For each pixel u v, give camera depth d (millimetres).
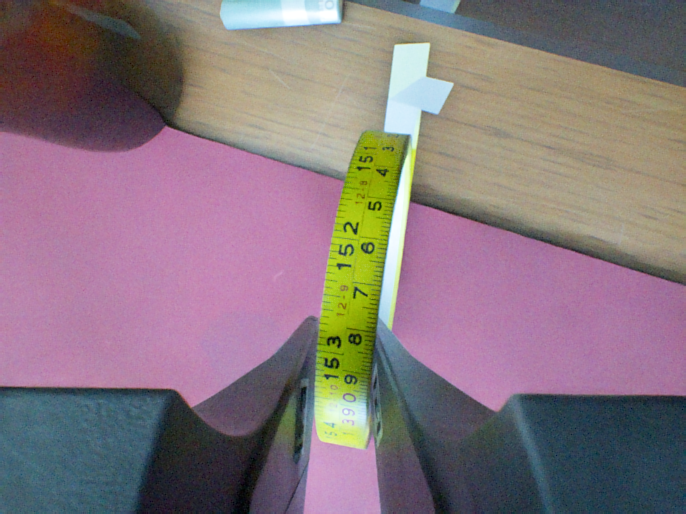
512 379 201
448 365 205
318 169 206
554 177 191
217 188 212
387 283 197
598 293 190
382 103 198
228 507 53
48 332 237
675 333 187
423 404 84
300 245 209
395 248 195
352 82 199
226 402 84
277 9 190
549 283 193
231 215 212
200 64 209
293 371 101
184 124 214
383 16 193
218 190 212
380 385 113
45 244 230
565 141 188
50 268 232
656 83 180
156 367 229
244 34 204
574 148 188
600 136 186
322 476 222
